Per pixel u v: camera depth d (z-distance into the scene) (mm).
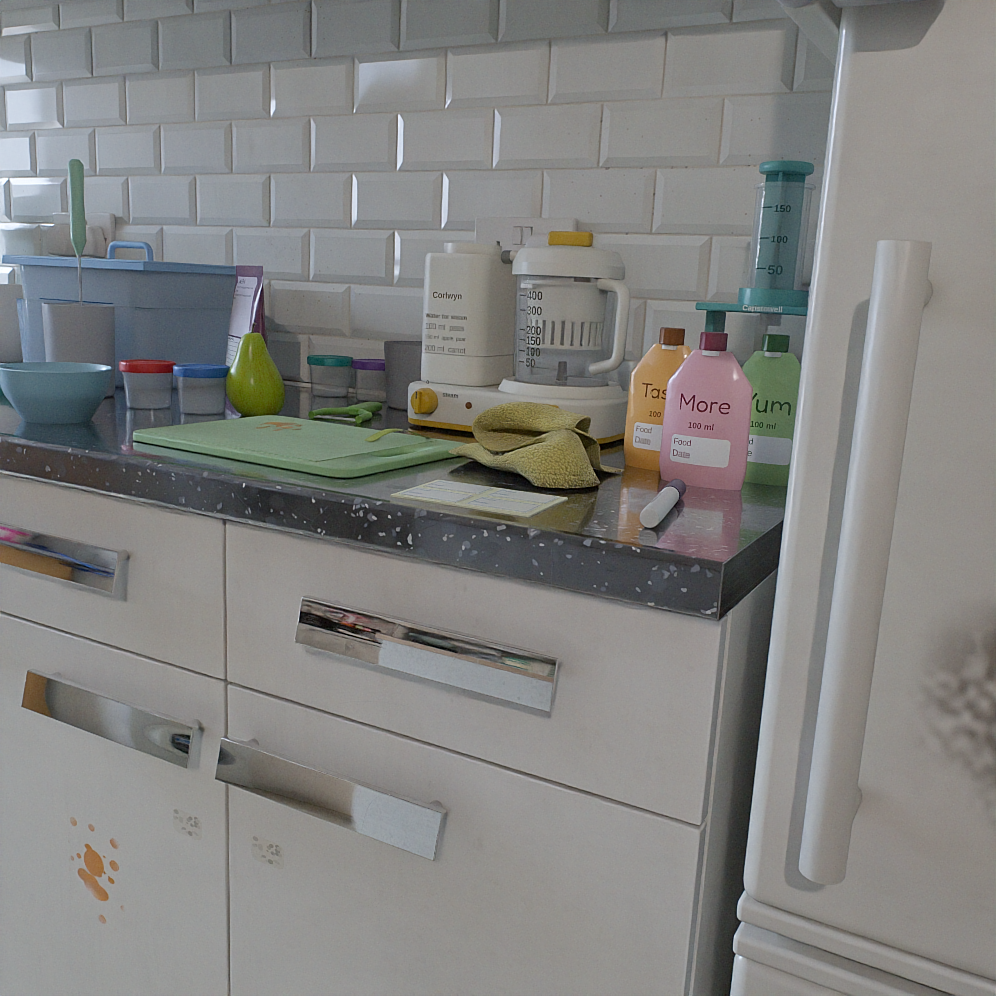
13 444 946
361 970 861
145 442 952
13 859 1097
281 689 853
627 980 729
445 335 1139
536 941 764
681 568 634
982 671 481
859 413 436
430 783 789
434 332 1145
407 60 1338
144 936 1004
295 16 1415
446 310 1133
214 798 918
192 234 1578
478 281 1112
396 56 1348
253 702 872
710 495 835
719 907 765
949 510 477
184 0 1509
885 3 447
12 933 1123
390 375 1296
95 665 972
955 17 442
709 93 1154
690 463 868
